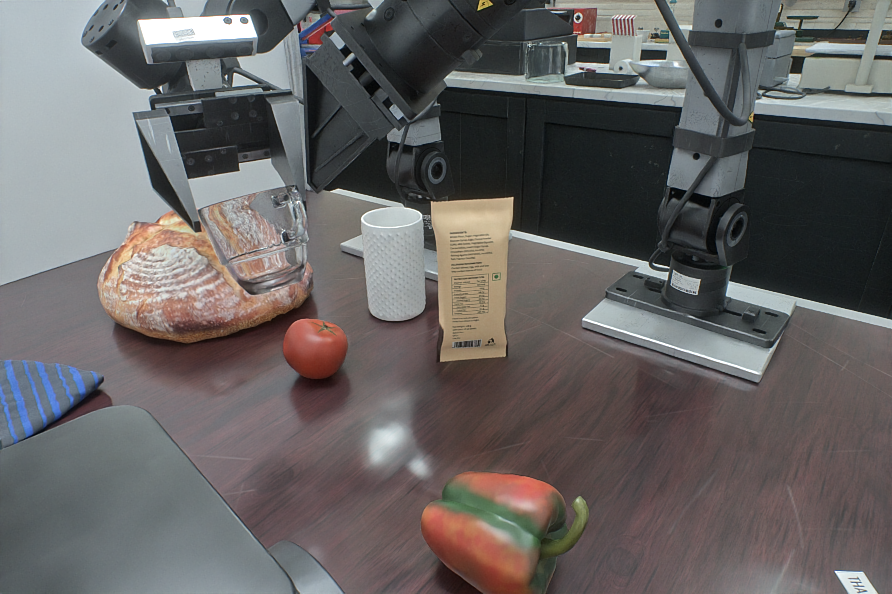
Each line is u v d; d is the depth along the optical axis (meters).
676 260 0.657
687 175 0.595
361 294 0.767
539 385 0.584
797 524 0.428
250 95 0.518
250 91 0.523
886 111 1.377
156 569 0.113
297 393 0.579
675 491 0.458
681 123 0.590
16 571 0.114
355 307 0.736
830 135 1.477
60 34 0.789
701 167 0.582
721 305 0.653
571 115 1.869
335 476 0.478
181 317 0.642
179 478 0.135
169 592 0.109
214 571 0.113
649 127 1.737
